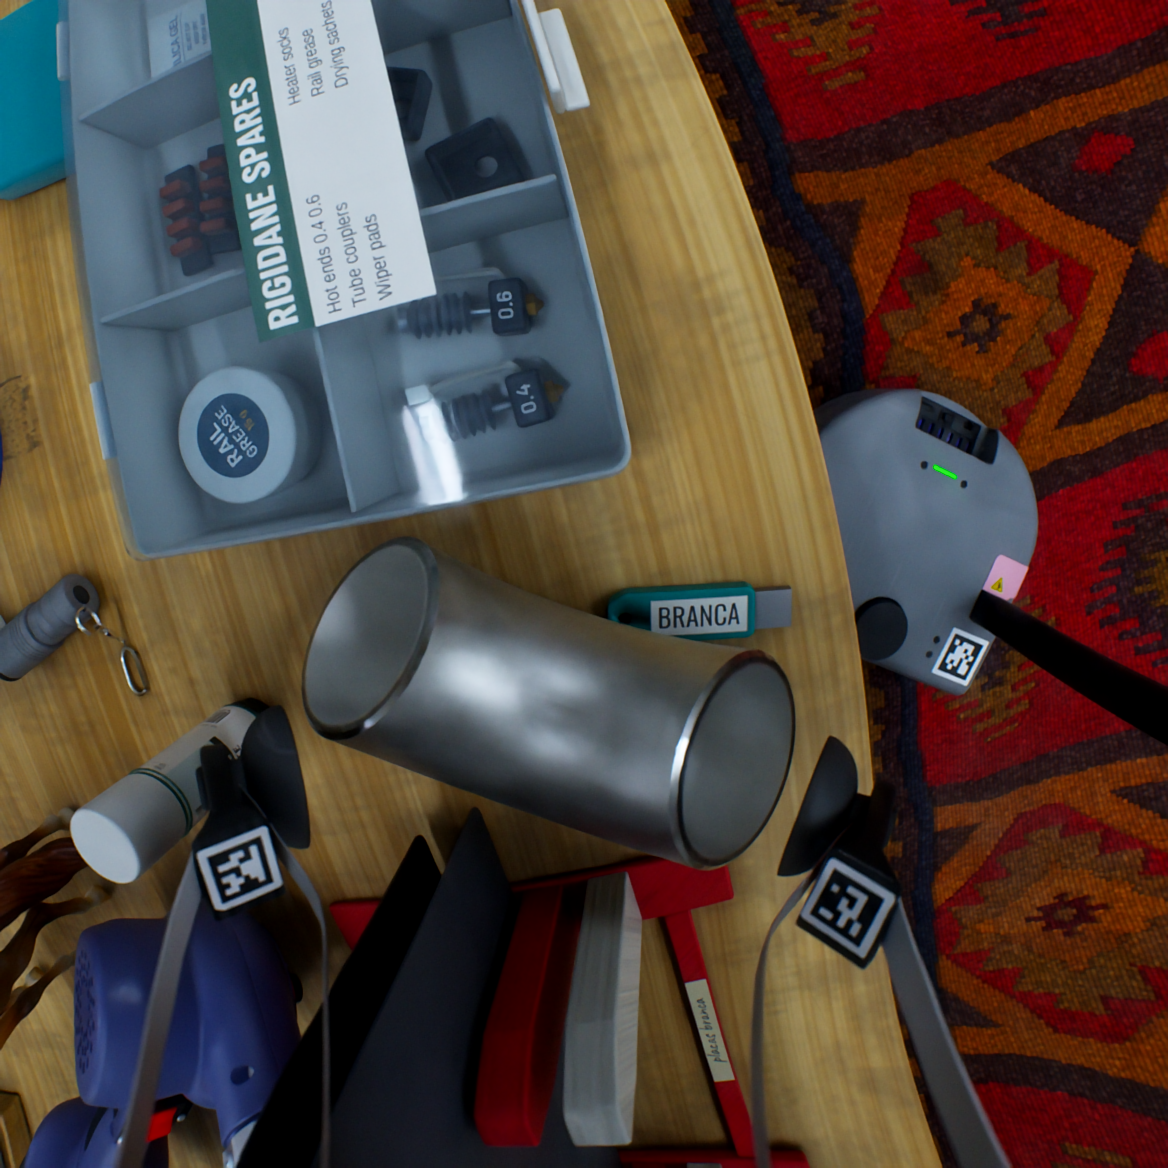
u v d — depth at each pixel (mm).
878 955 203
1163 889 769
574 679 175
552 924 204
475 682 173
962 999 841
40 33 247
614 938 185
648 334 215
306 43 182
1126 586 758
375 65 178
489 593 189
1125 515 755
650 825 154
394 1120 116
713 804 185
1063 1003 807
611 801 161
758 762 186
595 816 165
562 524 226
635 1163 226
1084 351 760
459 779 180
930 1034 91
